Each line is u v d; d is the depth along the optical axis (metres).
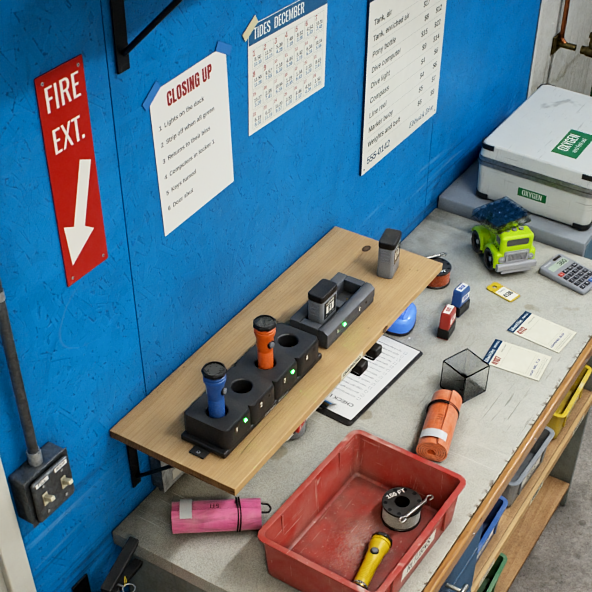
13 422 1.703
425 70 2.621
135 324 1.915
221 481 1.875
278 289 2.305
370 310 2.262
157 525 2.120
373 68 2.365
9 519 1.758
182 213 1.915
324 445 2.309
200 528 2.081
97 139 1.631
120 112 1.656
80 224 1.666
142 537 2.095
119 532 2.102
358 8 2.213
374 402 2.418
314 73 2.149
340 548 2.091
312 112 2.206
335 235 2.471
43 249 1.614
